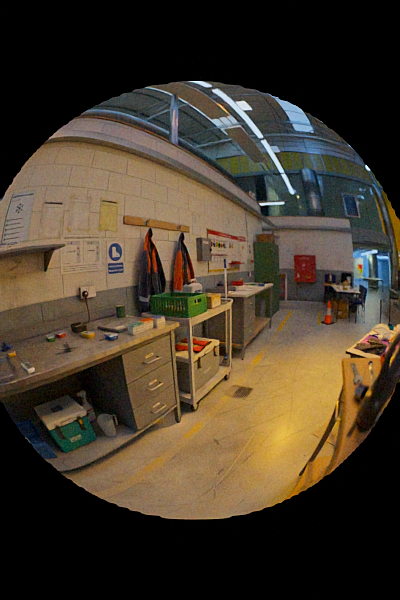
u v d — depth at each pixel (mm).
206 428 1645
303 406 1745
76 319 1565
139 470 1096
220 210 3682
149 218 2126
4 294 984
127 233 2010
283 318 5166
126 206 1953
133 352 1297
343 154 6405
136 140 1874
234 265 4225
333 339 3373
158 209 2355
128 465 1133
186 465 1192
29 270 1186
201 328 3295
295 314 5479
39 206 1155
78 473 836
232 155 9999
